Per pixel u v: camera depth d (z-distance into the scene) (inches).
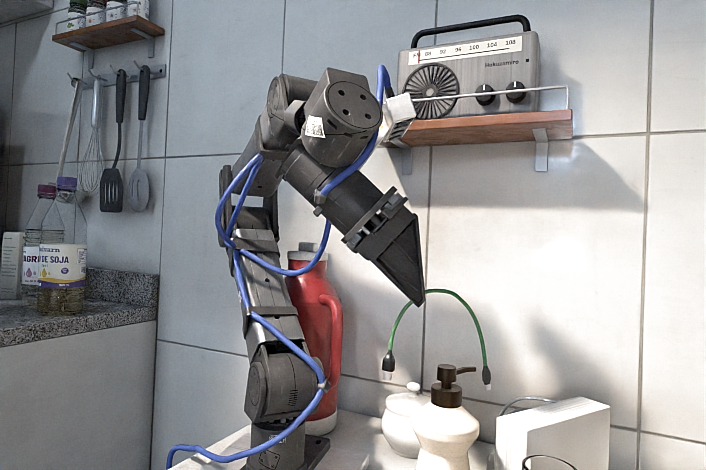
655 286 24.32
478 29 28.82
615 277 25.17
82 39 42.52
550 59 26.94
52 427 32.19
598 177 25.69
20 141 49.88
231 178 26.93
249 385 21.13
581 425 19.19
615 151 25.37
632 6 25.22
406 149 30.46
